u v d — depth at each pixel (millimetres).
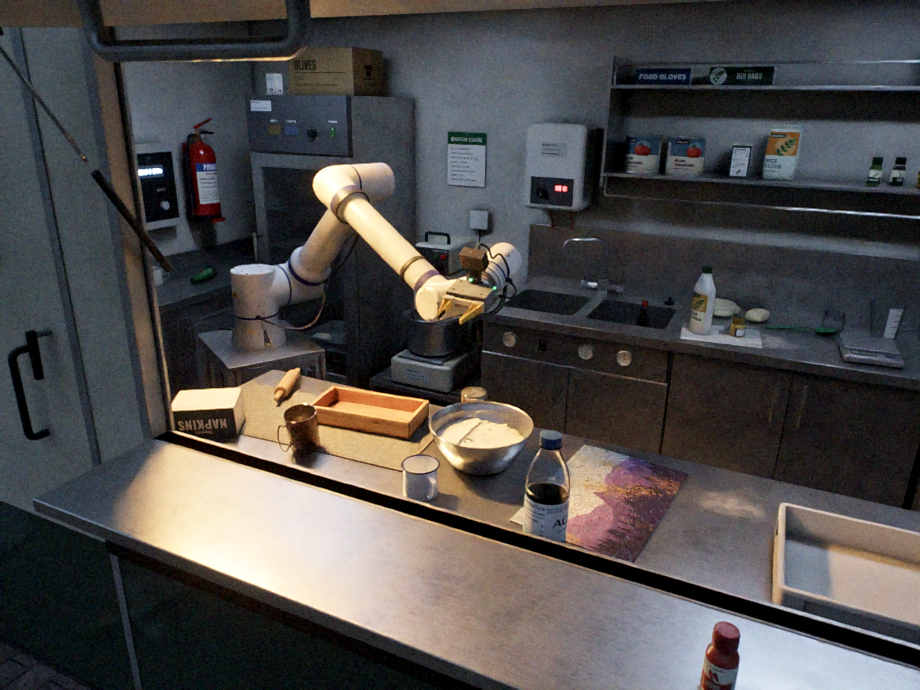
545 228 3323
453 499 1547
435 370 3179
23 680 2160
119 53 518
